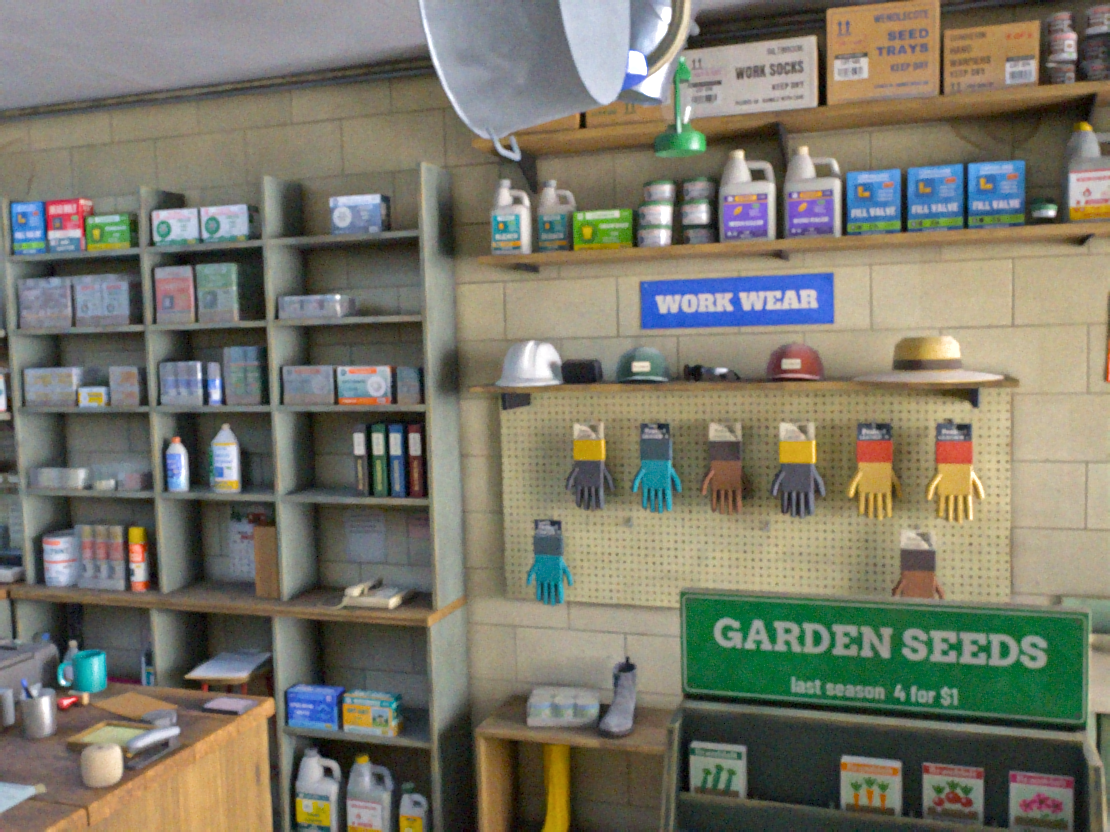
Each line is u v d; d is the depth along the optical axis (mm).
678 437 3480
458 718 3728
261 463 4032
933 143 3180
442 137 3685
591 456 3516
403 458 3600
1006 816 1499
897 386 2985
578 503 3540
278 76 3852
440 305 3593
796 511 3314
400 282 3783
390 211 3772
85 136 4168
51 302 4020
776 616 1659
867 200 3150
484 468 3737
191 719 2514
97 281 4039
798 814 1555
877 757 1550
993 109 3011
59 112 4152
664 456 3436
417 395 3550
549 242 3457
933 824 1495
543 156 3574
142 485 3984
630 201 3491
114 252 3876
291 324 3662
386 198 3598
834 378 3248
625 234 3331
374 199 3558
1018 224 3033
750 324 3395
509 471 3682
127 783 2155
